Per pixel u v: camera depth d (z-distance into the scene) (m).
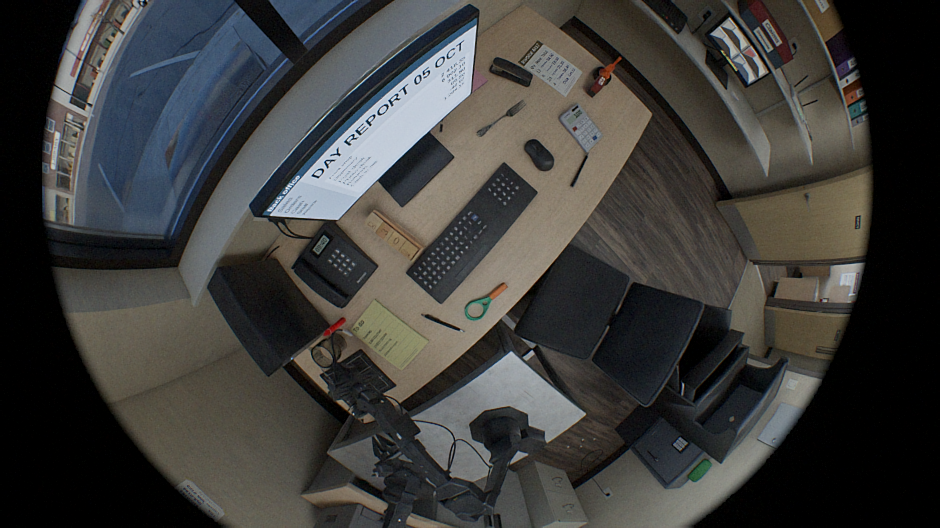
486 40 0.827
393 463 0.418
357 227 0.718
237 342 0.899
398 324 0.660
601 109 0.781
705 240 1.394
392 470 0.391
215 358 0.726
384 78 0.350
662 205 1.452
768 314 1.076
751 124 0.780
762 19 0.330
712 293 1.307
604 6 1.330
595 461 1.047
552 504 0.588
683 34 0.863
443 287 0.673
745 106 0.800
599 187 0.734
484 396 0.607
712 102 1.106
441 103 0.576
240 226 0.510
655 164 1.504
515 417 0.580
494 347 1.317
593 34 1.615
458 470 0.533
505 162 0.749
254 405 0.722
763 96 0.672
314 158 0.352
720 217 1.421
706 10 0.718
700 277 1.342
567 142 0.760
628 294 0.902
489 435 0.509
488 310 0.675
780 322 0.820
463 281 0.691
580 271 0.954
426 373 0.638
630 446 0.833
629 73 1.622
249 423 0.583
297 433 0.773
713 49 0.855
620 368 0.677
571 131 0.749
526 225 0.717
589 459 1.061
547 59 0.812
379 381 0.628
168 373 0.332
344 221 0.721
